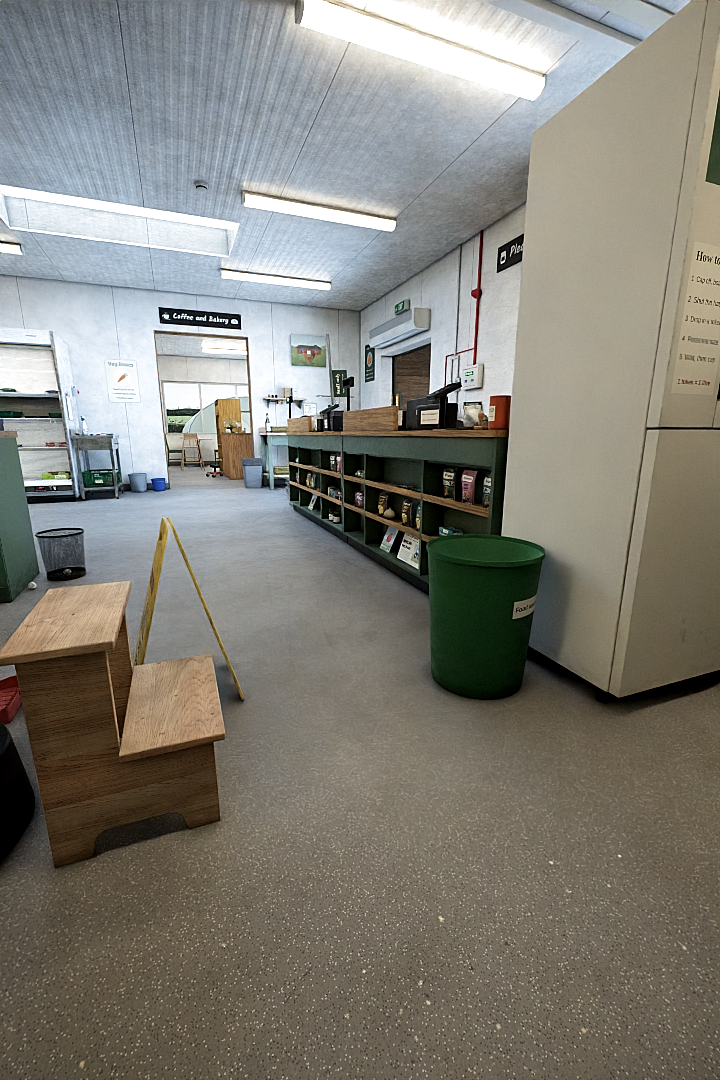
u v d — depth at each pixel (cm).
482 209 436.2
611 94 129.0
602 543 144.9
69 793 93.8
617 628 143.1
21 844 101.8
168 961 79.3
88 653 89.1
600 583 146.9
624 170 127.4
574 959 79.6
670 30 113.3
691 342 122.0
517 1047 68.2
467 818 108.7
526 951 80.8
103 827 98.0
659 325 122.3
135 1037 69.3
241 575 295.0
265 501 617.0
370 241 508.9
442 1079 64.8
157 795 100.9
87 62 263.5
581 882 93.2
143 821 107.9
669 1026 70.6
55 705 89.0
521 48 253.9
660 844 101.8
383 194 408.9
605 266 135.4
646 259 123.9
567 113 142.9
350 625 218.1
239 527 446.0
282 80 276.9
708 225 115.3
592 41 244.6
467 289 514.8
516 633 151.6
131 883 93.0
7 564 246.9
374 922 85.6
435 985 75.8
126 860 98.0
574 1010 72.5
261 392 768.8
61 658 87.6
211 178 383.3
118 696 125.3
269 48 253.9
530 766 125.7
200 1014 72.0
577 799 114.4
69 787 93.5
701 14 106.8
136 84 280.1
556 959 79.6
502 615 147.7
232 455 899.2
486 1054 67.4
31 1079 64.8
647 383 126.7
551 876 94.5
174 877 94.3
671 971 77.8
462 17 235.0
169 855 99.2
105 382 685.1
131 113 305.5
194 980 76.5
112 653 122.2
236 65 265.7
